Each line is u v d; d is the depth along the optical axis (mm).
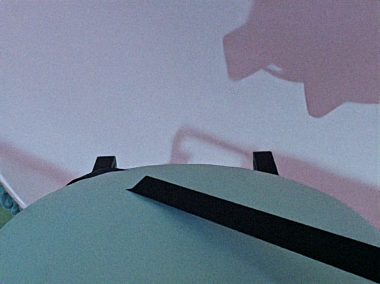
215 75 143
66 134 186
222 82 143
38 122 191
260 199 77
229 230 69
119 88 163
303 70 130
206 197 71
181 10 140
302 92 132
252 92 140
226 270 61
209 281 60
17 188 216
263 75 136
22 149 203
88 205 78
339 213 80
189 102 152
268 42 131
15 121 197
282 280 61
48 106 184
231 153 152
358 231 77
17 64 183
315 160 139
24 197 216
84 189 85
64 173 196
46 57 174
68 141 187
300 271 63
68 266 66
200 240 67
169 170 85
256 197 77
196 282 59
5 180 218
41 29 169
